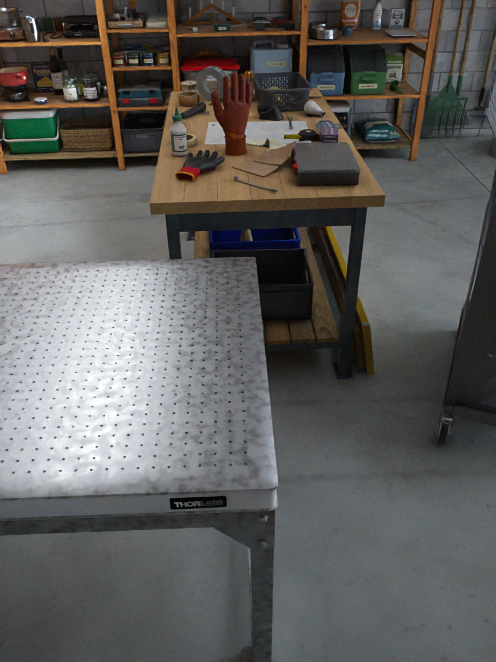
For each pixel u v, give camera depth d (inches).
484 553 66.85
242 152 86.23
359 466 77.51
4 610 62.06
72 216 142.60
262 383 43.99
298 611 61.58
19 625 60.74
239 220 76.87
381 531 69.37
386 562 66.08
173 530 69.84
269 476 36.75
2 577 65.16
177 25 159.77
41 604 62.55
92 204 148.33
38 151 165.94
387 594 62.99
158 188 76.31
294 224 77.66
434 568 65.40
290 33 149.73
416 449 79.82
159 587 63.96
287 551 67.36
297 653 58.11
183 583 64.31
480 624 60.23
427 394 88.82
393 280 116.19
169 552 67.45
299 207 73.97
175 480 36.58
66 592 63.62
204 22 160.23
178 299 53.66
